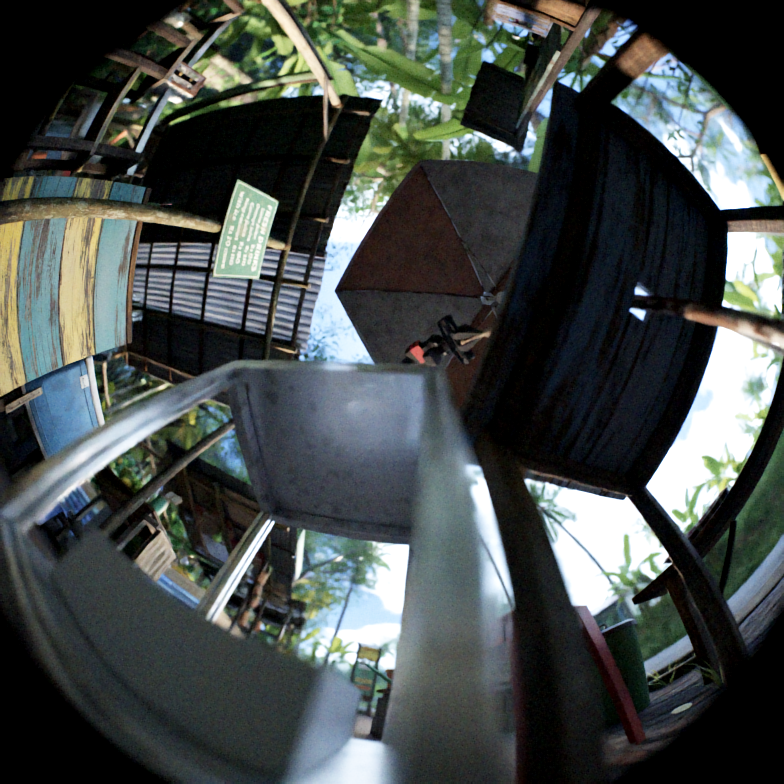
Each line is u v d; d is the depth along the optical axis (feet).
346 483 1.988
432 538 0.419
